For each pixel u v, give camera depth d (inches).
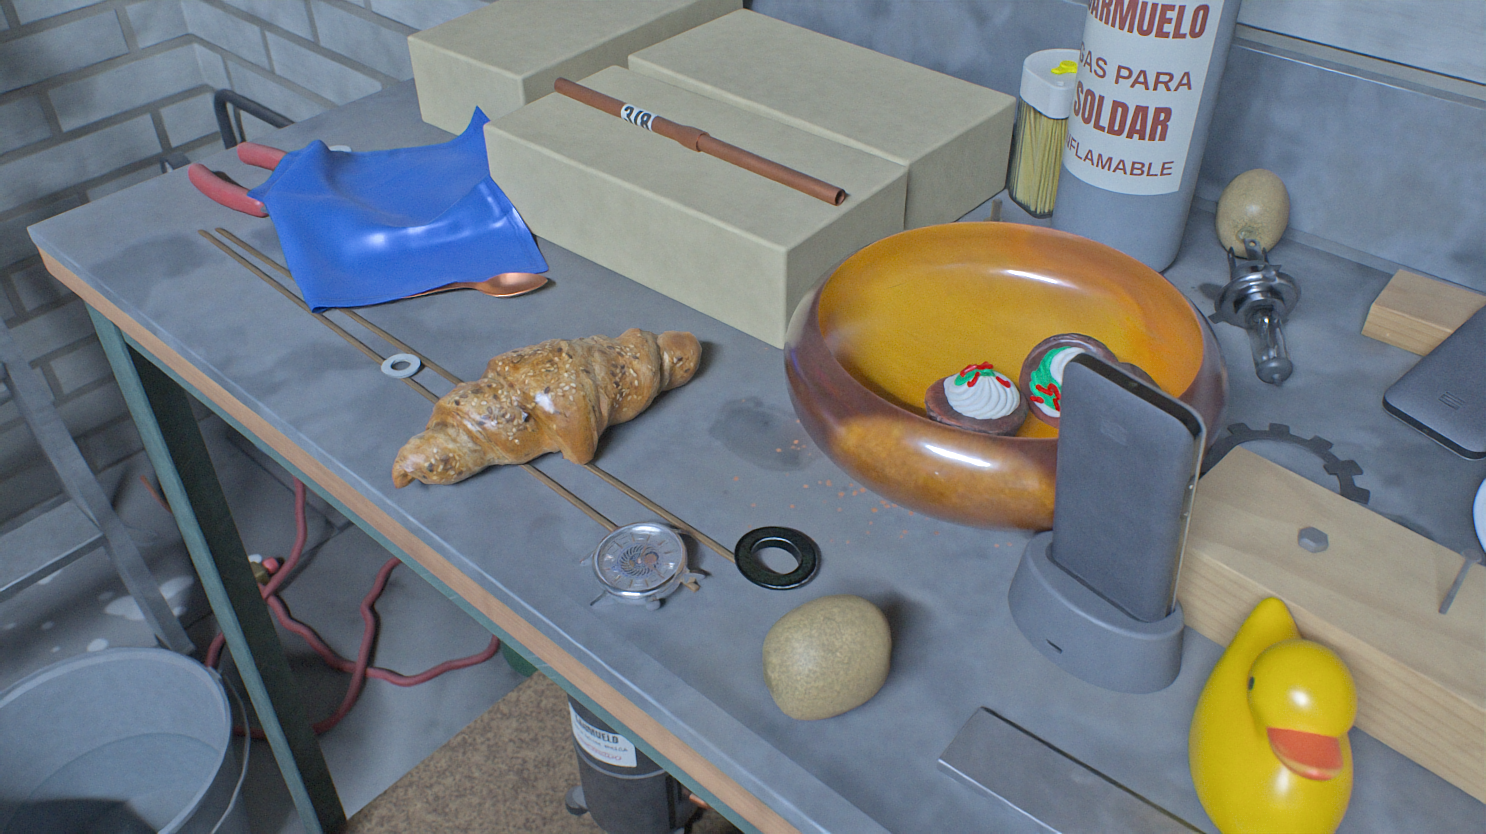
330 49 58.42
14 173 64.21
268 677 41.80
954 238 24.90
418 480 22.51
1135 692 18.43
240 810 50.88
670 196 25.61
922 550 20.91
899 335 24.60
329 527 71.26
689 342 24.17
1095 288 24.64
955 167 28.35
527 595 20.23
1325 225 28.51
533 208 28.77
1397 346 25.26
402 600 66.69
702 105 29.07
